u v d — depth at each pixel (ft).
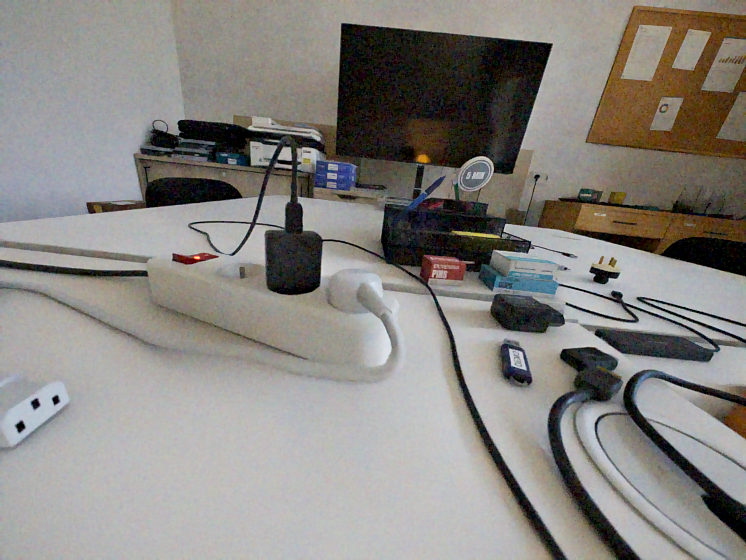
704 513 0.362
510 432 0.457
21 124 3.781
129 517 0.295
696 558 0.313
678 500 0.374
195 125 5.177
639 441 0.465
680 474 0.413
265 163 5.127
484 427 0.447
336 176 5.125
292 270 0.585
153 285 0.704
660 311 1.219
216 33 6.063
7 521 0.281
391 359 0.380
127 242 1.154
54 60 4.055
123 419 0.403
